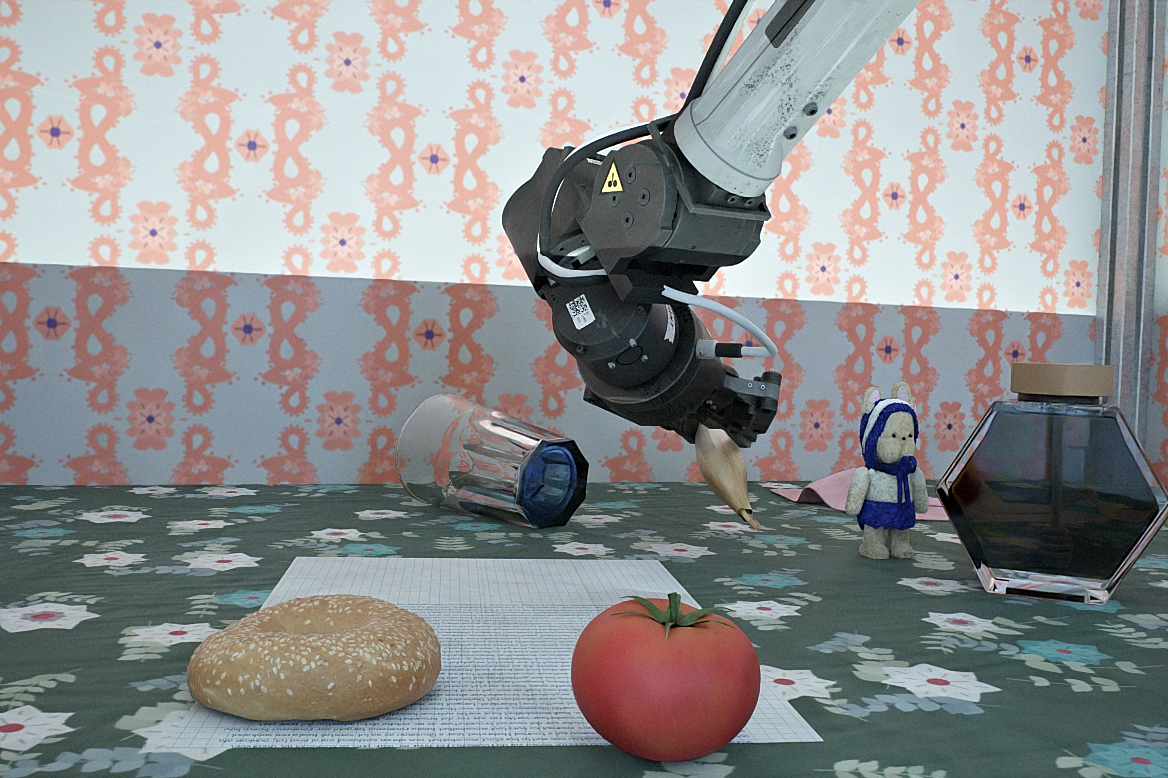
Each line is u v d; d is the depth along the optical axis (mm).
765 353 610
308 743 344
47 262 865
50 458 874
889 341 1089
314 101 918
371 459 948
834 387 1074
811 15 463
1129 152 1116
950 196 1100
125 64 874
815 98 498
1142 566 679
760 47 486
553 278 581
